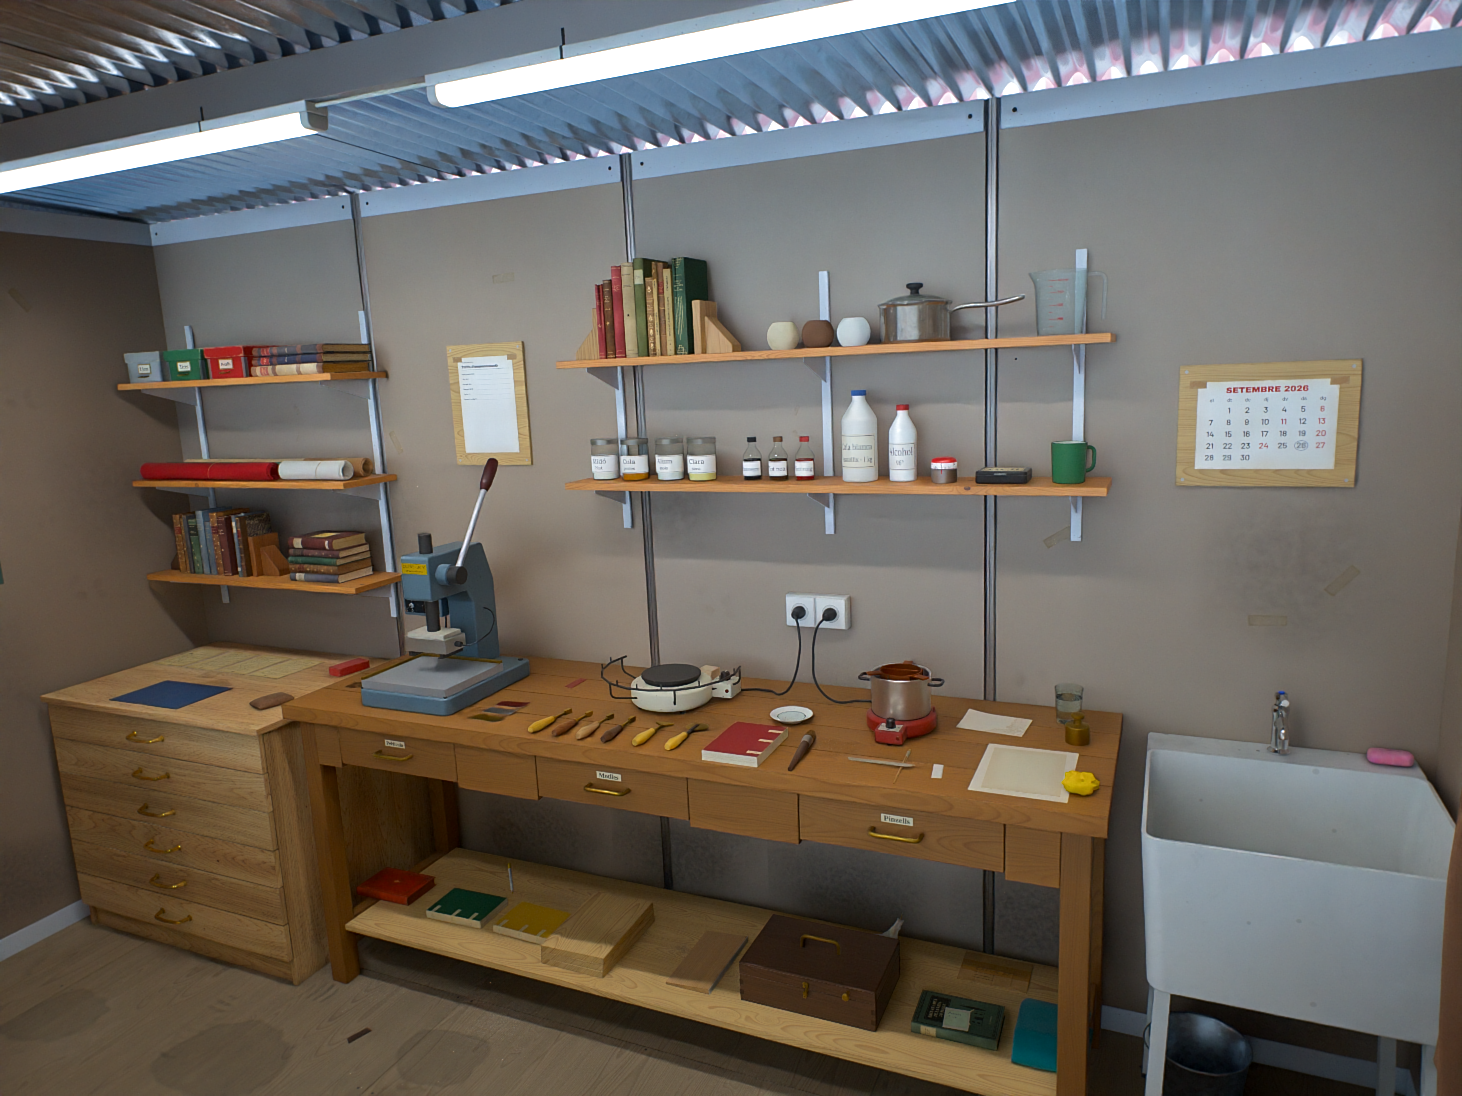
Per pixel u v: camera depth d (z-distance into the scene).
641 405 2.892
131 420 3.555
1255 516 2.282
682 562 2.931
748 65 2.126
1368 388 2.146
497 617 3.258
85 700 3.168
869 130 2.480
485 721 2.631
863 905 2.891
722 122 2.551
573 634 3.144
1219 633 2.359
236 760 2.905
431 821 3.539
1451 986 1.559
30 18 1.736
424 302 3.147
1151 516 2.374
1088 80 2.286
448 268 3.085
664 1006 2.536
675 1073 2.562
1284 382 2.198
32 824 3.290
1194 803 2.330
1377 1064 2.265
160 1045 2.764
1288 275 2.169
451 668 2.869
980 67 2.163
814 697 2.703
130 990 3.026
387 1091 2.544
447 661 2.942
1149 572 2.399
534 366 3.020
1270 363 2.203
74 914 3.426
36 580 3.275
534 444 3.072
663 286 2.595
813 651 2.670
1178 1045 2.384
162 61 1.964
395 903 3.095
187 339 3.596
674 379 2.832
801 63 2.171
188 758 2.996
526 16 1.716
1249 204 2.175
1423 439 2.122
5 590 3.188
